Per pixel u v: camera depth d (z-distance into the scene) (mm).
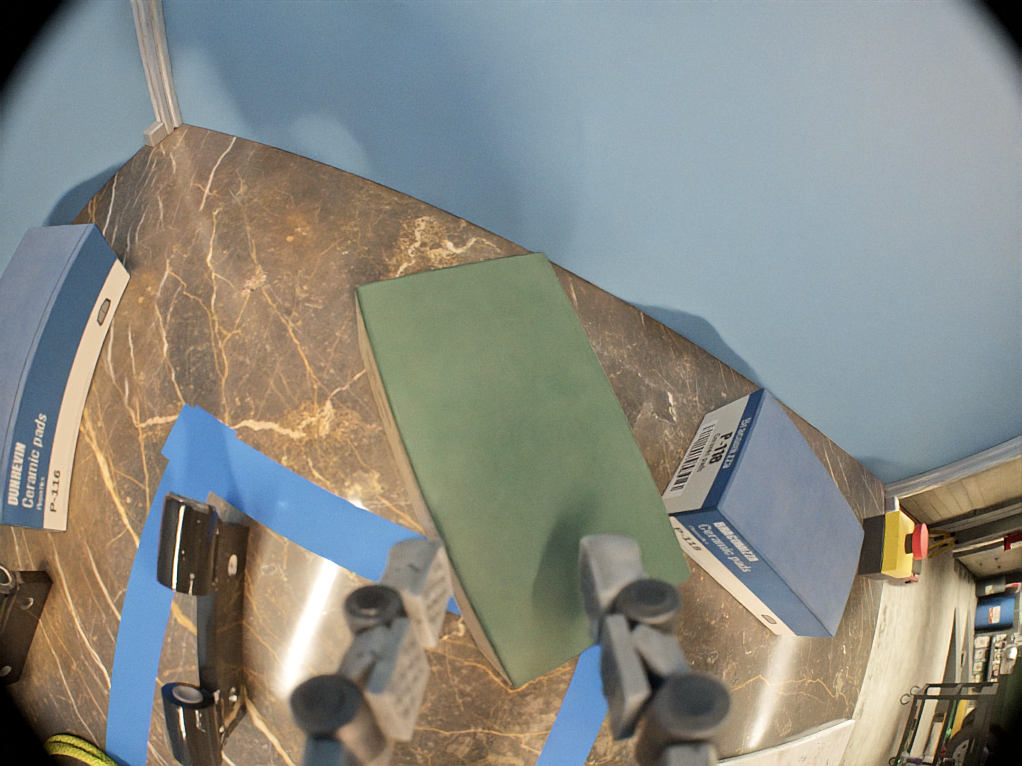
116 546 115
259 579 147
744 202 178
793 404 307
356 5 127
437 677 158
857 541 210
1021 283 88
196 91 179
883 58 70
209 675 92
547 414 162
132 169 181
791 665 220
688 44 116
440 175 233
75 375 117
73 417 116
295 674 134
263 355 186
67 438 110
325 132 216
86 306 121
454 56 154
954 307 143
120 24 75
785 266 199
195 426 159
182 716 64
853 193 137
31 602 58
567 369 173
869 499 330
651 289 263
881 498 344
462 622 174
